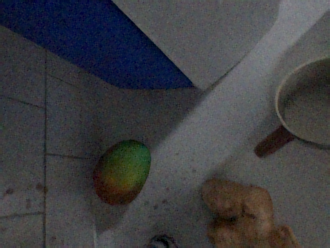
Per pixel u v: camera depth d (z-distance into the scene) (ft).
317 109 0.780
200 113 1.100
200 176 1.007
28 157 1.043
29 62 1.351
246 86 0.991
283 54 0.929
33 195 0.975
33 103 1.223
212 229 0.806
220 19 0.762
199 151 1.045
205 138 1.045
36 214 0.946
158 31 0.696
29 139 1.094
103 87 1.703
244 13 0.797
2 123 1.018
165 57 0.843
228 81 1.053
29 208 0.934
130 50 0.813
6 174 0.924
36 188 1.002
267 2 0.821
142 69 0.974
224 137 0.988
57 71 1.533
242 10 0.780
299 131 0.795
